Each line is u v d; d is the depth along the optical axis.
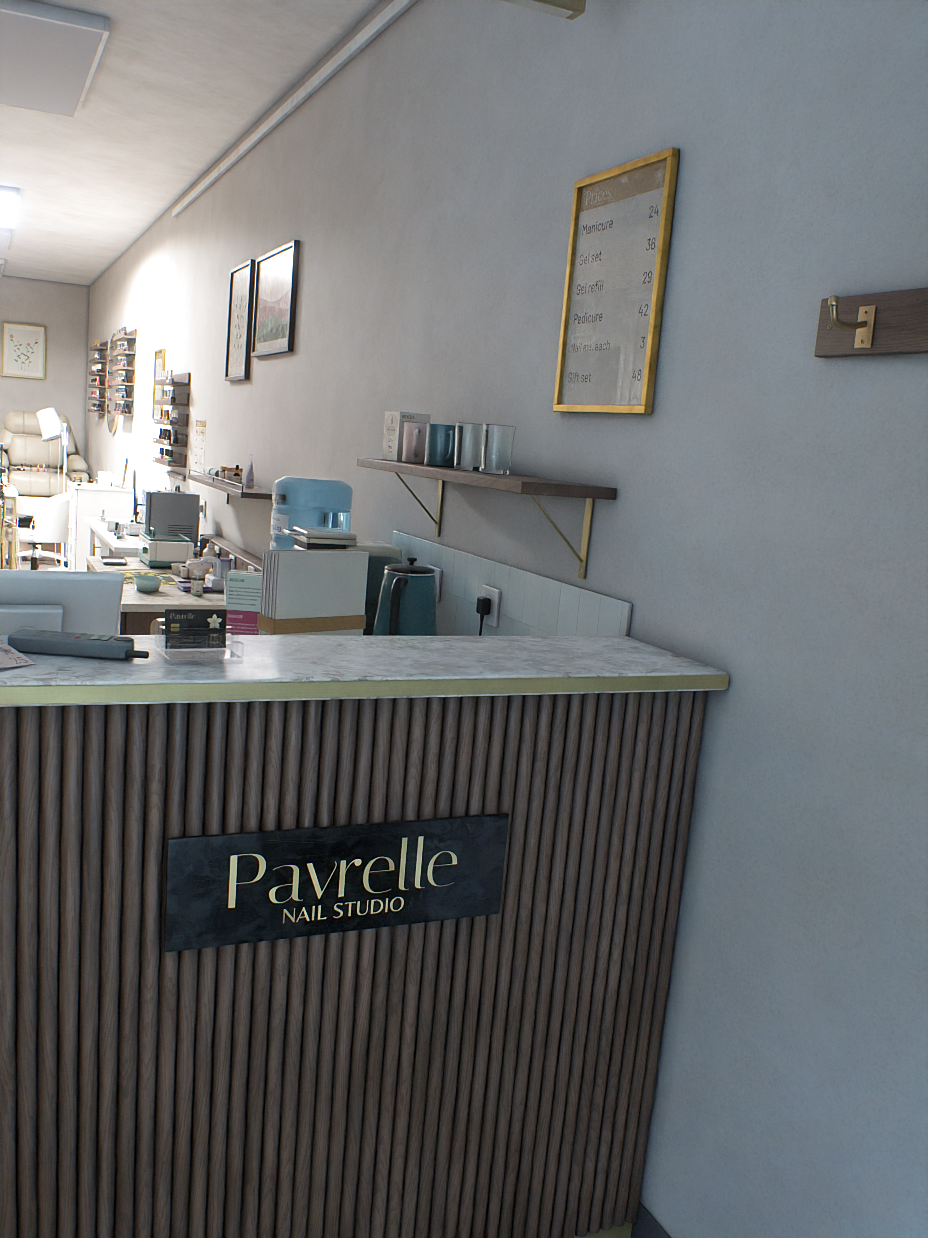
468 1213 1.717
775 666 1.585
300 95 3.826
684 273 1.791
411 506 2.891
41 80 4.015
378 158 3.144
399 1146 1.636
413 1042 1.611
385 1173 1.634
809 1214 1.506
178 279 6.179
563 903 1.683
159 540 4.724
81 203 6.594
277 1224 1.577
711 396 1.725
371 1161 1.619
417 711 1.507
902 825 1.365
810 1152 1.506
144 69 3.933
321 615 2.201
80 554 7.482
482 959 1.635
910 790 1.354
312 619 2.186
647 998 1.789
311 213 3.761
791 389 1.556
